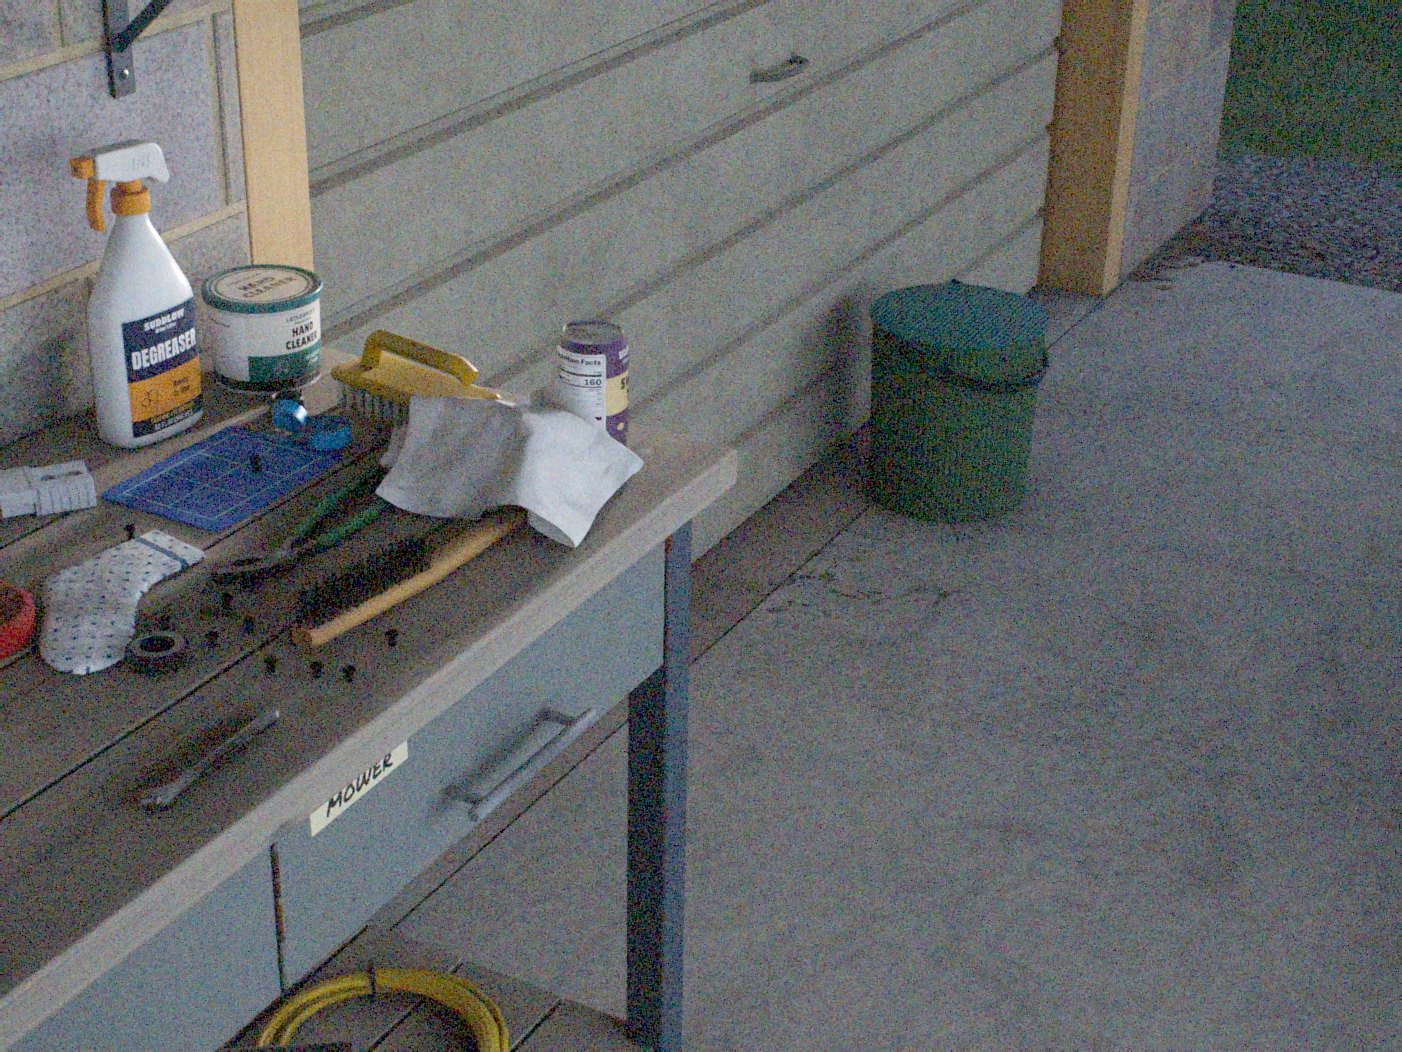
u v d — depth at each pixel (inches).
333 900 66.63
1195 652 139.45
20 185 78.85
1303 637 141.44
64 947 54.65
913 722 131.30
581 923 113.19
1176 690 135.21
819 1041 105.33
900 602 144.62
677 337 138.76
